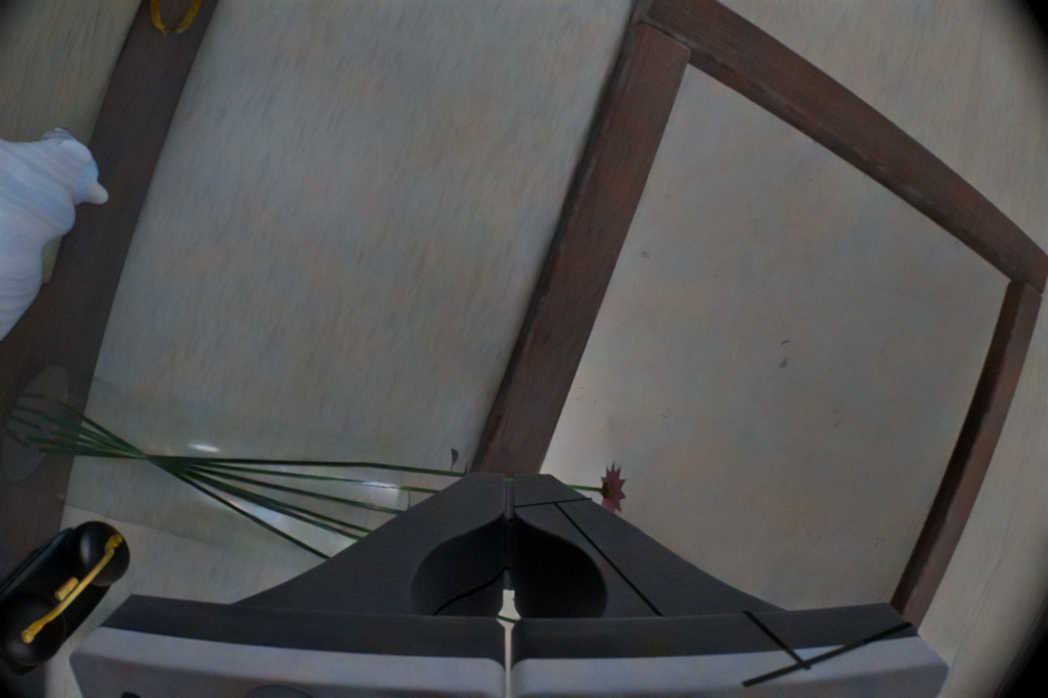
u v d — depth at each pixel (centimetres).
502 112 47.7
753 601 7.0
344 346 47.0
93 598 28.4
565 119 49.3
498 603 10.1
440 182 47.2
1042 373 74.8
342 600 7.0
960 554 74.8
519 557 9.9
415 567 8.0
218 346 44.3
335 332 46.7
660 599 7.1
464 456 51.3
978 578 77.7
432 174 46.9
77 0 21.6
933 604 74.8
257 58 41.9
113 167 32.4
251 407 45.7
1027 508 79.2
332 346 46.8
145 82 32.4
